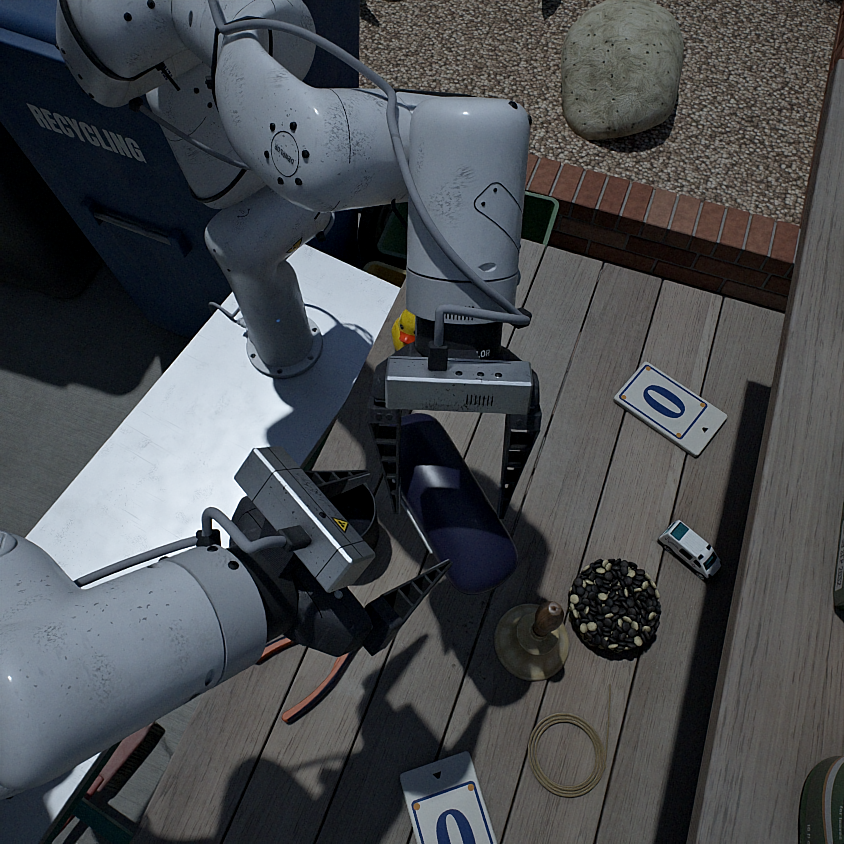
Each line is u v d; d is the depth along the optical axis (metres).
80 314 2.079
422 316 0.470
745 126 2.282
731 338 0.966
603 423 0.909
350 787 0.724
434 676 0.772
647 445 0.895
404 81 2.379
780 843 0.356
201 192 0.855
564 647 0.775
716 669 0.775
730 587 0.815
